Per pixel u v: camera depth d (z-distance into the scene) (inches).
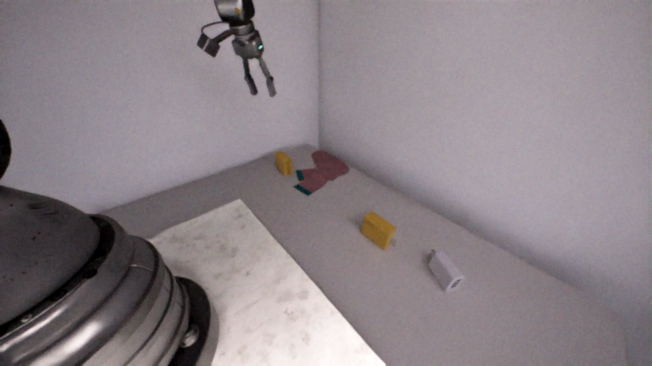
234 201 22.57
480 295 15.78
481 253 18.96
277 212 22.22
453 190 24.26
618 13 12.57
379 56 25.01
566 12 13.96
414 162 26.73
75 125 18.92
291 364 11.61
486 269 17.63
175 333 9.68
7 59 15.25
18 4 14.59
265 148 33.45
